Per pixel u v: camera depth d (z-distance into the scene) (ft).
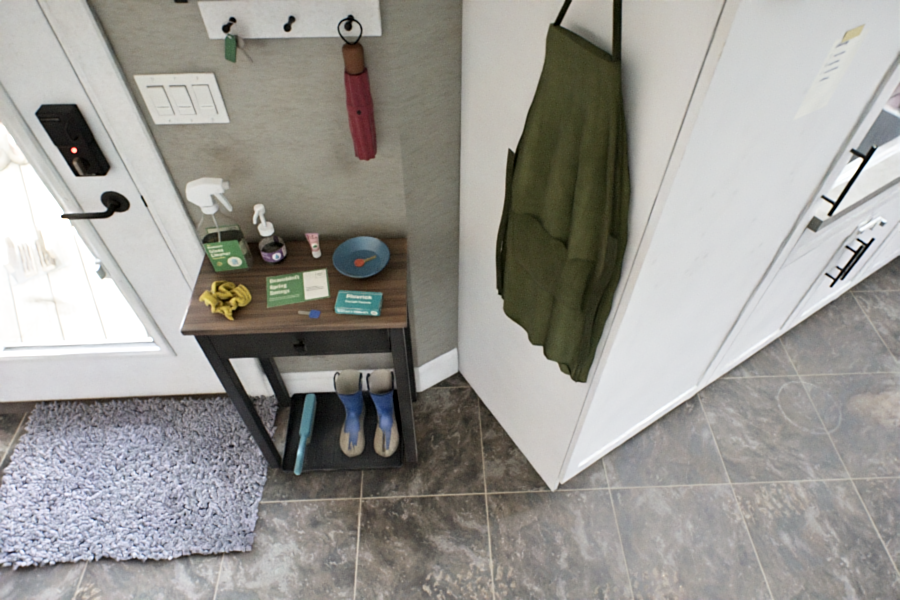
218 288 4.459
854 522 6.000
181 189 4.556
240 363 6.365
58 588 5.560
